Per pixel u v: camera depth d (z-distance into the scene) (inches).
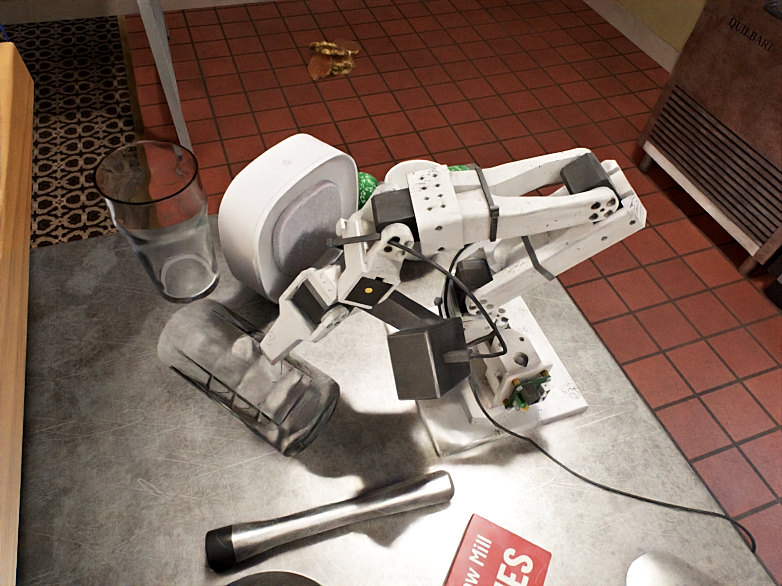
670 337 65.34
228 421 19.69
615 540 17.94
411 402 20.56
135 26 102.45
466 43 106.05
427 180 14.30
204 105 88.67
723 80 66.95
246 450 19.07
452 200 13.72
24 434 19.00
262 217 18.57
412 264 24.85
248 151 82.21
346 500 17.53
